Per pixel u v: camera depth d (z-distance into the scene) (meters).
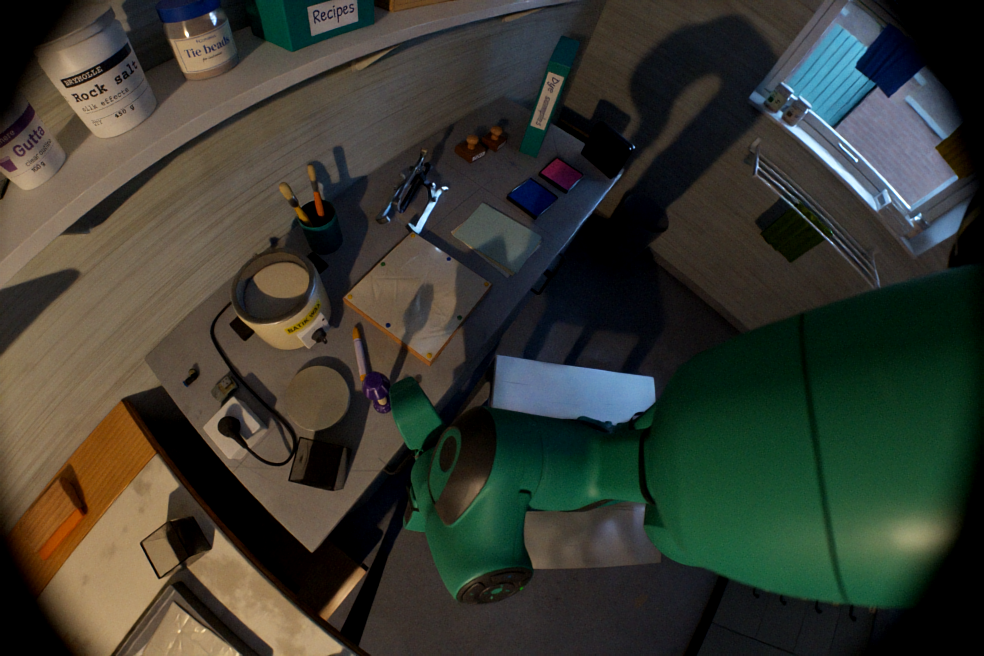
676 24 1.150
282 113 0.535
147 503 0.488
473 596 0.235
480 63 0.920
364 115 0.713
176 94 0.285
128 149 0.242
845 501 0.058
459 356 0.705
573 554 0.548
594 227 2.214
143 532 0.464
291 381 0.601
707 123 1.388
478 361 1.314
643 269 2.141
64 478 0.441
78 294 0.380
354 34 0.386
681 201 1.779
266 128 0.528
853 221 1.189
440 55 0.763
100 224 0.364
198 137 0.429
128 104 0.233
